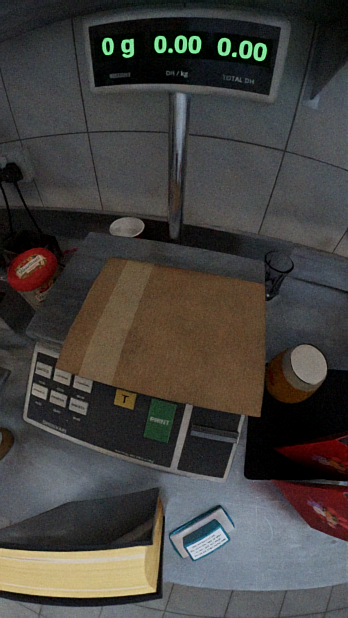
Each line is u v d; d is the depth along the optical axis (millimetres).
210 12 136
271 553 238
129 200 531
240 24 140
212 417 298
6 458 317
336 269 504
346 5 83
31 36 230
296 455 296
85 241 441
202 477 285
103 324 326
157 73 206
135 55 189
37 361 335
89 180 503
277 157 366
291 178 390
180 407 305
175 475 323
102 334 317
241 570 225
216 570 228
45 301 356
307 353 290
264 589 199
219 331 324
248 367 291
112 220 565
